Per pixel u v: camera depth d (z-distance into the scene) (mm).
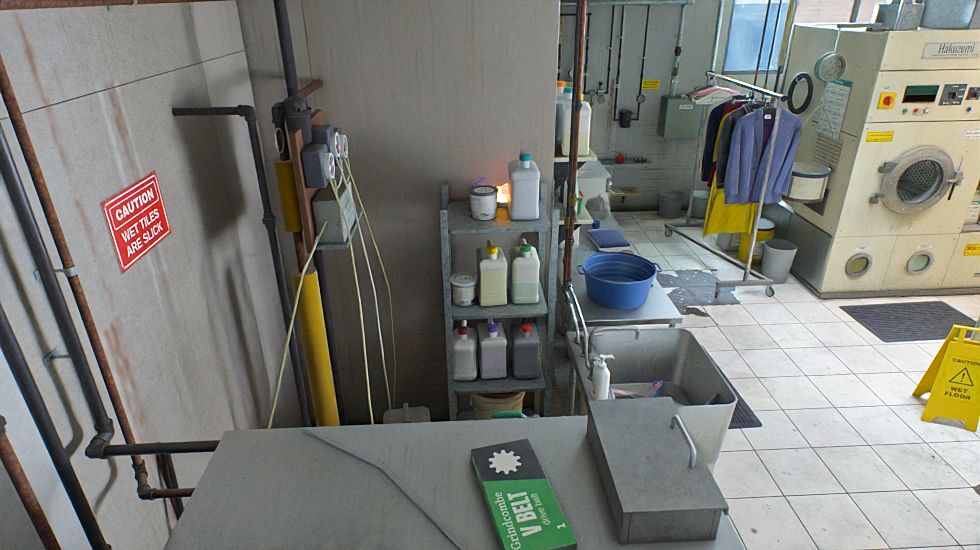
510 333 3237
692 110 6154
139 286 1666
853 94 4378
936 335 4328
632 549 980
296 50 2560
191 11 2046
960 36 4034
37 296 1269
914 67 4108
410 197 2873
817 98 4818
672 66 6150
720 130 4702
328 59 2582
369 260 3006
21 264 1226
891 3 4255
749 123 4382
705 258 5619
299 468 1154
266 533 1016
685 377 2855
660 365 2913
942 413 3447
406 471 1144
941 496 2980
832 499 2968
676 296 4946
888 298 4864
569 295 3106
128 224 1615
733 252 5739
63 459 1174
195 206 2029
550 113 2732
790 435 3394
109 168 1542
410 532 1015
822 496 2986
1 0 1108
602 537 1002
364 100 2665
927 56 4078
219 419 2171
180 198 1923
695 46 6075
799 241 5146
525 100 2701
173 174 1882
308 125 1997
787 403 3654
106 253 1517
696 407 2303
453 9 2521
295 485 1114
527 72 2648
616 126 6389
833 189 4646
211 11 2213
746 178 4566
